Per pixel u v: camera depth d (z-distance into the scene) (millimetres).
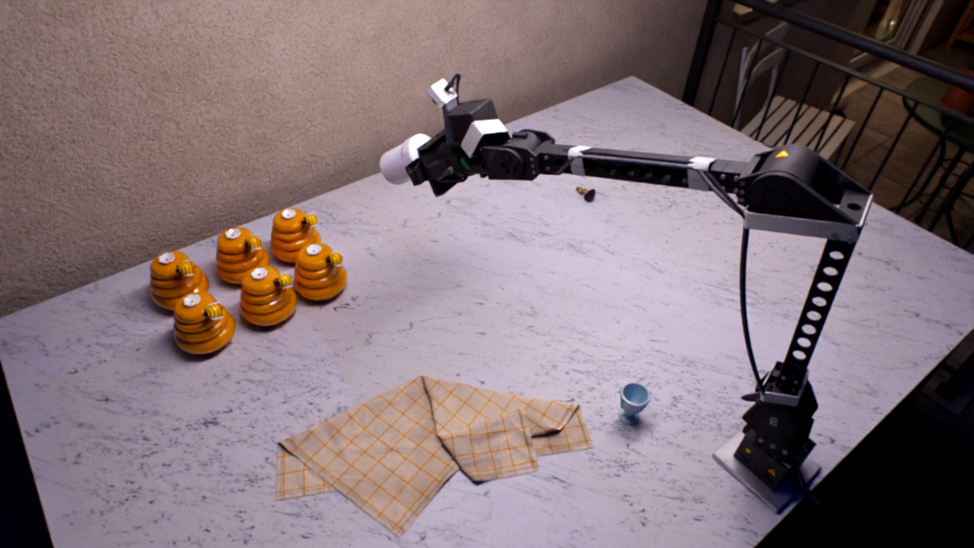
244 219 1601
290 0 1363
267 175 1572
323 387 1197
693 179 840
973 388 2282
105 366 1217
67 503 1021
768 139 2597
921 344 1317
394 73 1643
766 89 3099
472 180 1688
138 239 1450
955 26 4466
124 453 1087
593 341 1297
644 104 2008
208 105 1378
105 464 1071
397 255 1467
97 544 976
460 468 1084
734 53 2703
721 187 810
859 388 1231
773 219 775
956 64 4203
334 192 1633
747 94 2998
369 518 1017
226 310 1247
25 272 1330
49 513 1008
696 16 2368
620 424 1157
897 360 1284
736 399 1204
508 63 1884
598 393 1205
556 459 1102
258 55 1386
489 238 1520
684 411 1181
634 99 2030
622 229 1559
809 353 903
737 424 1164
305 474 1067
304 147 1595
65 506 1017
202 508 1021
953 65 4191
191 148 1408
